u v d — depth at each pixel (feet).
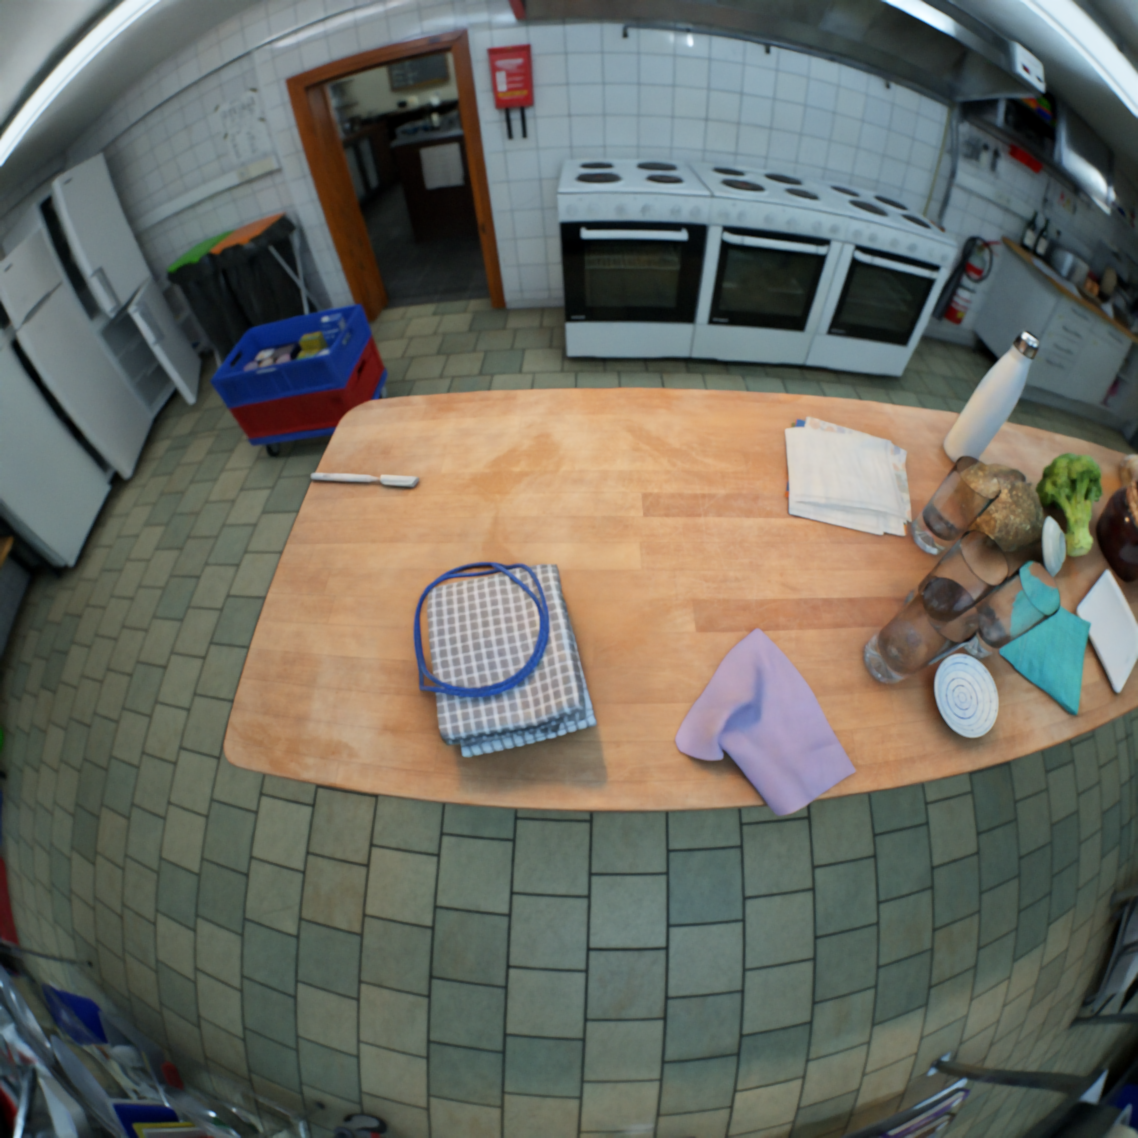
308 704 1.607
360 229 7.415
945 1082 1.389
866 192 5.529
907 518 1.900
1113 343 4.608
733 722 1.479
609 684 1.611
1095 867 2.344
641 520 1.985
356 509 2.112
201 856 3.491
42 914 2.374
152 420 7.702
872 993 2.550
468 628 1.506
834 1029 2.418
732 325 6.391
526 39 4.218
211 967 2.806
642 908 3.318
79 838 3.318
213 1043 2.213
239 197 6.097
